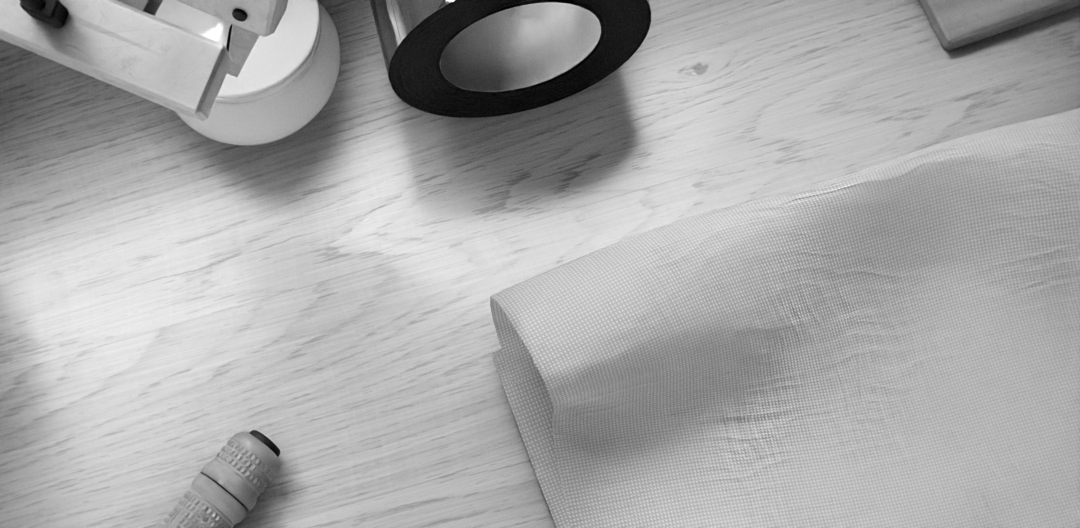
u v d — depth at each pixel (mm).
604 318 724
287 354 788
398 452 768
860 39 840
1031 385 761
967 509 741
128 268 808
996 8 830
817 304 760
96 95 845
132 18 550
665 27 847
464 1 724
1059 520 737
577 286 732
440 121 831
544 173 818
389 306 795
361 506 759
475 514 756
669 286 733
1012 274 771
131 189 824
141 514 762
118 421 779
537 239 805
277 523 758
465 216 812
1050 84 826
